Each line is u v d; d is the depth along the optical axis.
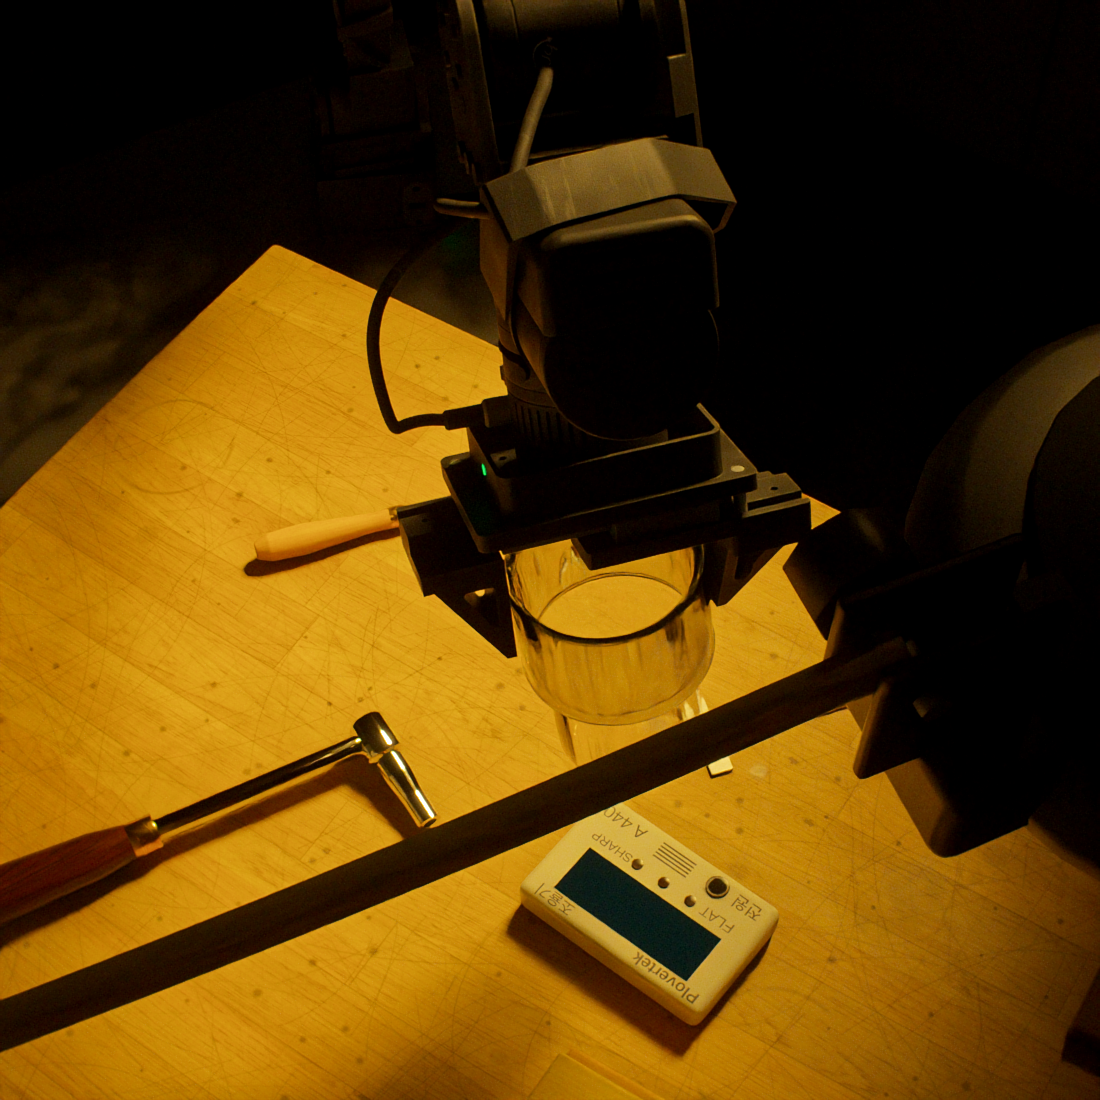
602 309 0.505
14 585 0.934
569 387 0.523
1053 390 0.425
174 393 1.021
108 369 1.282
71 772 0.861
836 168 2.445
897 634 0.347
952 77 2.213
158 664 0.903
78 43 2.651
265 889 0.823
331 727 0.880
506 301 0.543
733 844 0.840
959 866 0.831
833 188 2.418
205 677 0.898
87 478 0.981
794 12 2.288
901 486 2.081
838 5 2.235
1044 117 2.171
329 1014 0.783
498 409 0.620
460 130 0.566
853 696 0.344
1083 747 0.363
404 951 0.804
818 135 2.492
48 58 2.628
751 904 0.794
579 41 0.526
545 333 0.507
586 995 0.791
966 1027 0.778
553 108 0.548
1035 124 2.188
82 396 1.266
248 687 0.894
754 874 0.830
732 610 0.926
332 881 0.330
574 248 0.493
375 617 0.922
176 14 2.693
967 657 0.336
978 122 2.243
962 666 0.338
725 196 0.541
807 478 2.088
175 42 2.643
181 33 2.658
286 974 0.796
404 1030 0.779
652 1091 0.761
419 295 1.329
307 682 0.897
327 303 1.067
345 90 1.220
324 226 1.354
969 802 0.357
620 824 0.820
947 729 0.361
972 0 2.101
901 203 2.401
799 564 0.357
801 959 0.802
